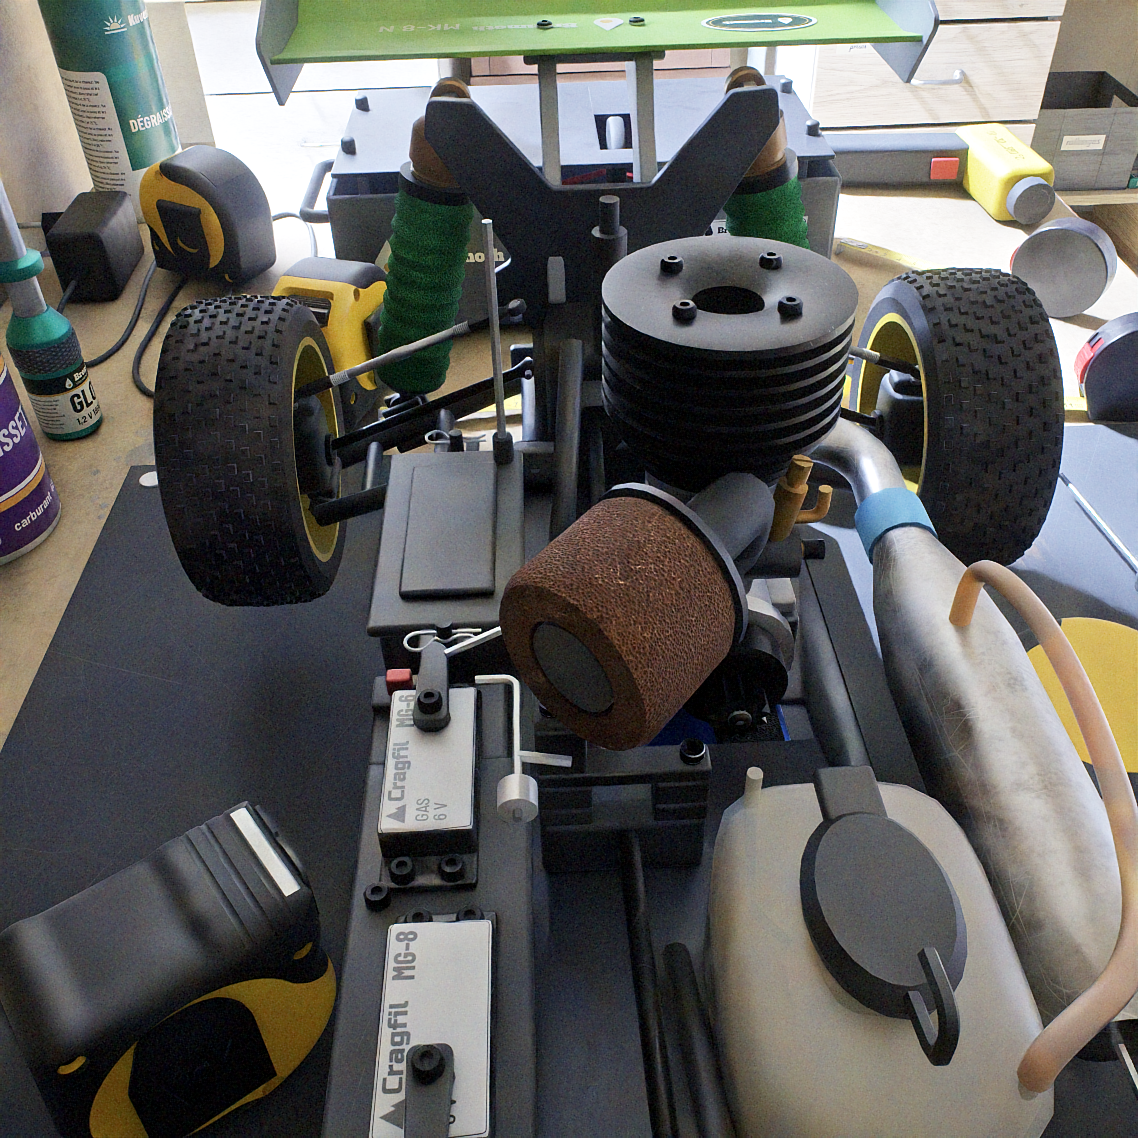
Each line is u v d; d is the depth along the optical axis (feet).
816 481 1.297
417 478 1.013
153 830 1.217
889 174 2.546
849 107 6.555
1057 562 1.529
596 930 0.814
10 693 1.391
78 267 2.152
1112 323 1.740
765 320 0.783
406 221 1.222
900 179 2.551
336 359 1.730
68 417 1.800
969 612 0.839
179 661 1.419
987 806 0.736
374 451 1.373
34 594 1.537
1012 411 1.165
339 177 1.889
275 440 1.155
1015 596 0.782
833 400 0.820
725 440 0.804
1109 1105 0.968
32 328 1.708
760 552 0.845
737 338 0.762
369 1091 0.629
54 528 1.652
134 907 0.876
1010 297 1.211
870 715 0.965
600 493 1.079
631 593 0.642
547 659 0.677
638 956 0.701
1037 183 2.312
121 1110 0.858
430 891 0.729
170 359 1.176
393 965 0.649
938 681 0.823
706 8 1.297
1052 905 0.670
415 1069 0.578
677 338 0.763
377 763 0.815
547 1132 0.705
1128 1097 0.973
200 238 2.157
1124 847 0.621
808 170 2.094
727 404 0.785
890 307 1.313
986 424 1.166
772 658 0.866
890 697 0.980
